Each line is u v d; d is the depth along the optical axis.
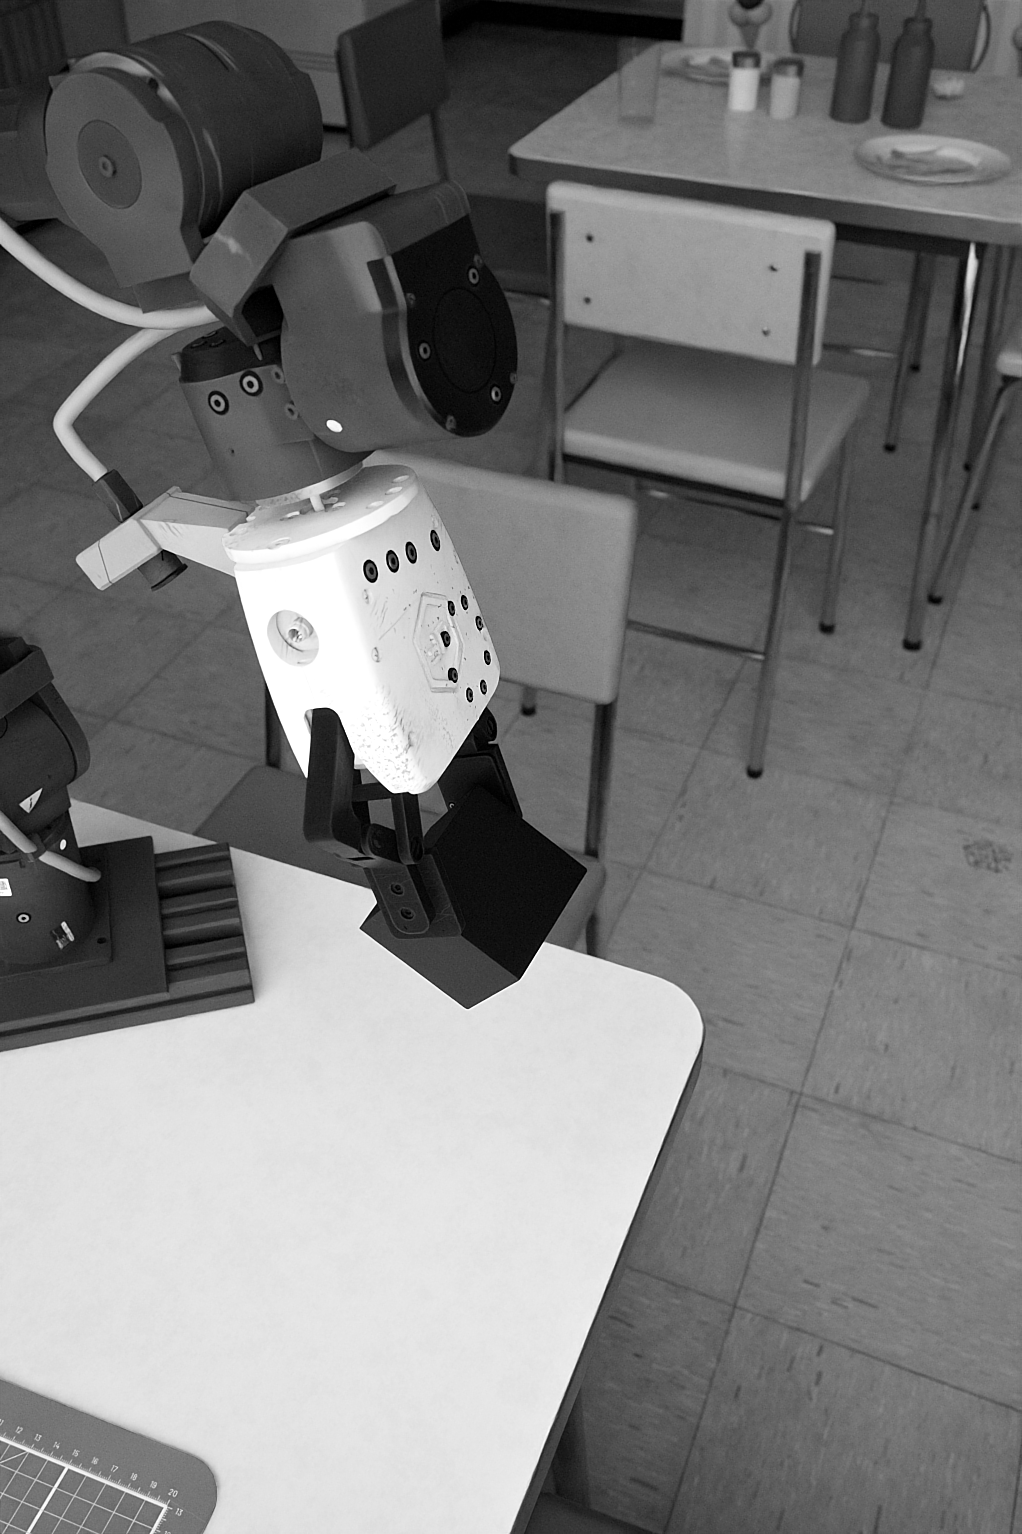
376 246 0.410
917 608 2.381
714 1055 1.745
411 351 0.420
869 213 1.998
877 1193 1.595
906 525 2.763
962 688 2.345
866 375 3.304
